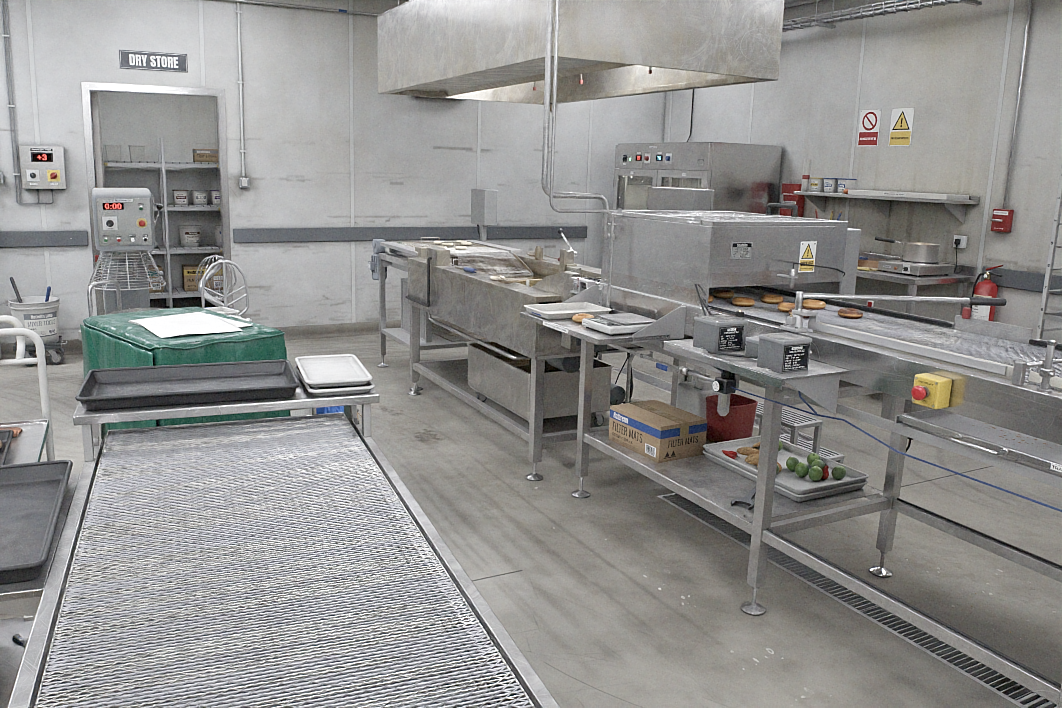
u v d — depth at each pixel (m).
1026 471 2.053
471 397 4.878
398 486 1.733
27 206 6.279
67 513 1.583
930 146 6.021
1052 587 3.203
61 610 1.194
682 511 3.872
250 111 6.886
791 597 3.095
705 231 3.062
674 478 3.377
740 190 7.161
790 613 2.980
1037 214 5.359
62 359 6.268
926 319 2.999
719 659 2.683
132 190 5.297
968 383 2.158
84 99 6.309
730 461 3.472
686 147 7.181
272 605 1.232
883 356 2.392
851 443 4.938
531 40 3.551
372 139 7.402
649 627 2.867
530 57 3.569
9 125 6.118
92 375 2.006
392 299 7.789
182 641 1.130
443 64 4.412
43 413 2.490
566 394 4.893
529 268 5.763
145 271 5.731
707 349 2.718
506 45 3.758
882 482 4.308
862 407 5.732
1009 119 5.475
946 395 2.196
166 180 8.507
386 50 5.197
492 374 5.209
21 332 2.418
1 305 6.330
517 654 1.141
